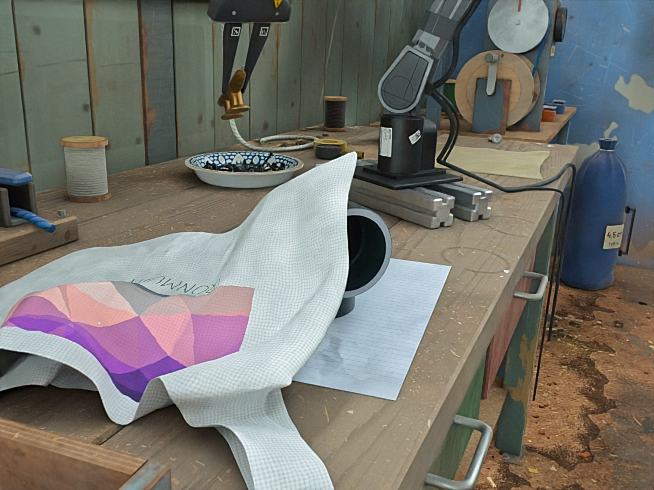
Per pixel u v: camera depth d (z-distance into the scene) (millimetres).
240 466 370
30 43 972
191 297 487
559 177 1231
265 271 496
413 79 891
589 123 3355
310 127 1753
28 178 693
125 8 1140
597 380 2249
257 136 1627
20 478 313
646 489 1703
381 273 532
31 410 419
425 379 476
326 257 480
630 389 2198
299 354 404
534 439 1880
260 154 1187
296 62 1755
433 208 847
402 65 890
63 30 1024
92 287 482
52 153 1042
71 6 1031
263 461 346
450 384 474
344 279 459
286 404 436
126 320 467
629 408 2082
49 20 997
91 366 412
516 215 944
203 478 361
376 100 2376
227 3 950
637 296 3028
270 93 1652
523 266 819
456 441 668
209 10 959
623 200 2940
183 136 1349
